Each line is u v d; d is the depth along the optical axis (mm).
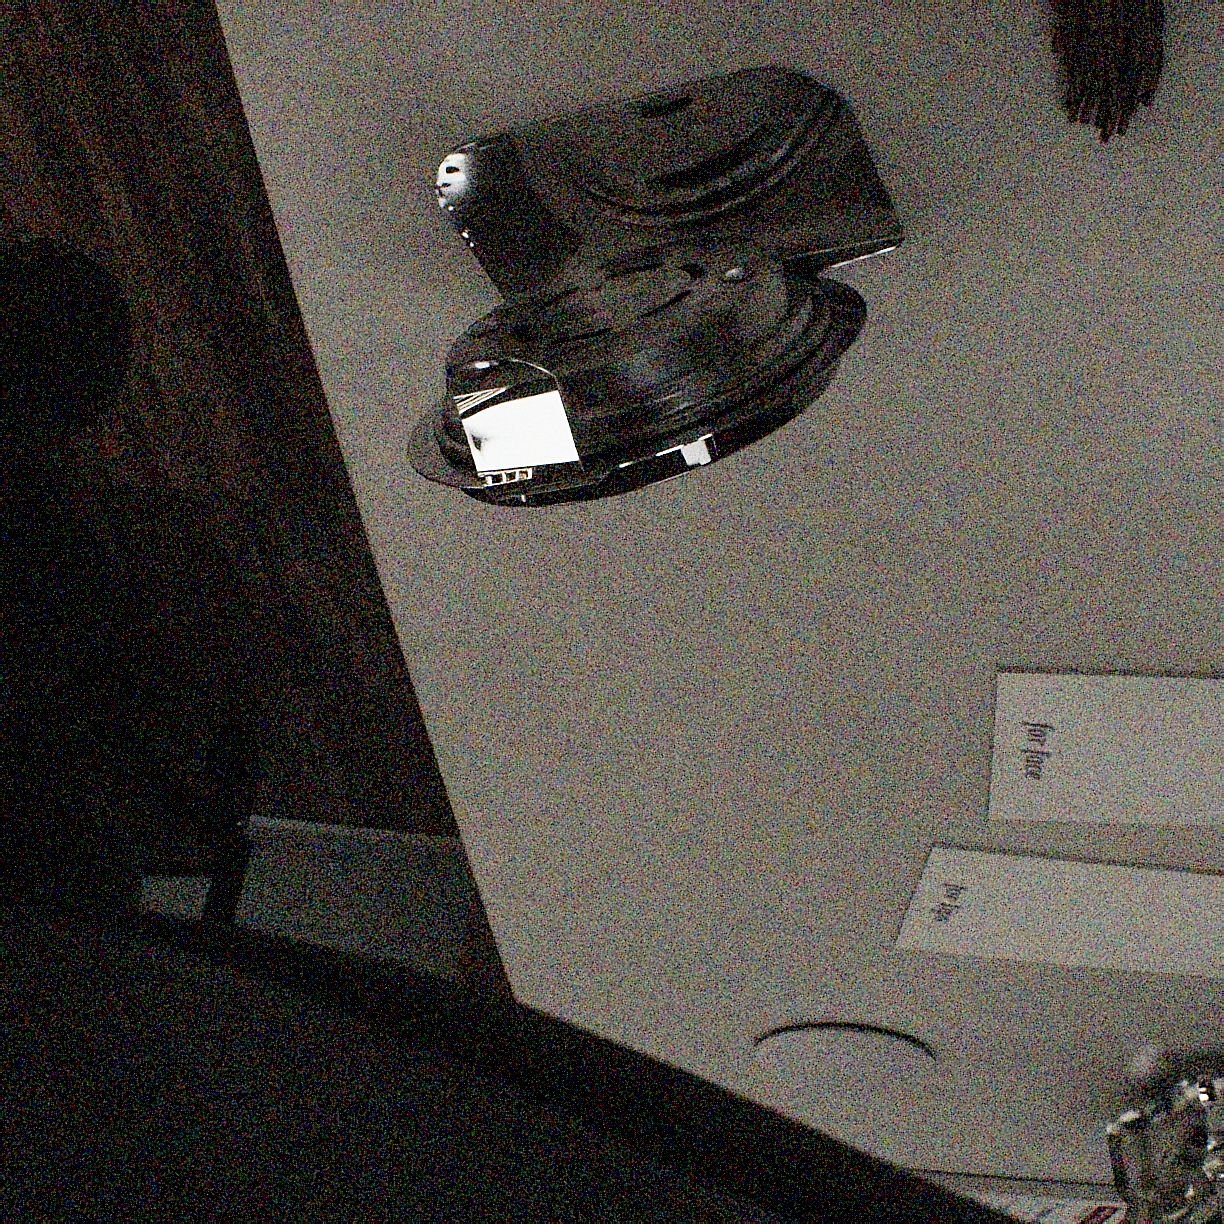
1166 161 215
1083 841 377
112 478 1939
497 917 458
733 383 199
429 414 231
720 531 300
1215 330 240
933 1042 496
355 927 2986
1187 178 217
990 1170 606
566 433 187
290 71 224
